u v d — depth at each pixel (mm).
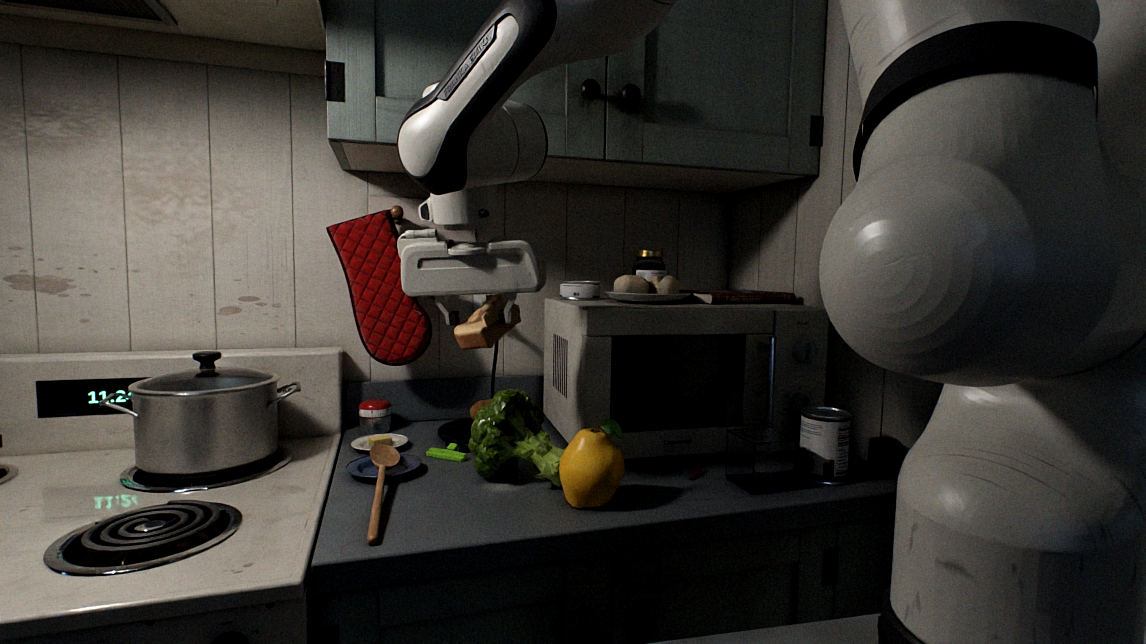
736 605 911
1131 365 288
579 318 1014
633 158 1065
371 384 1250
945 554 300
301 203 1198
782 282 1302
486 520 795
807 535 931
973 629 290
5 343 1070
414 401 1280
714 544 880
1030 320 224
